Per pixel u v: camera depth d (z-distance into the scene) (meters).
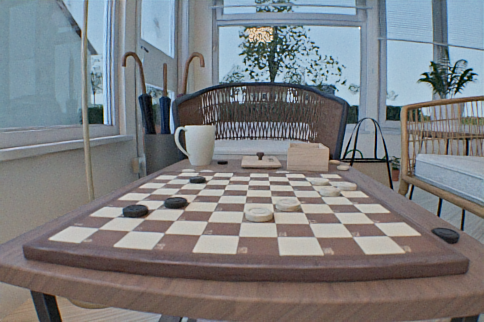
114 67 1.323
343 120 0.899
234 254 0.211
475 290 0.165
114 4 1.258
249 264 0.196
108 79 1.315
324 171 0.660
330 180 0.486
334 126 1.042
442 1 2.341
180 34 2.363
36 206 0.808
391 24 2.370
